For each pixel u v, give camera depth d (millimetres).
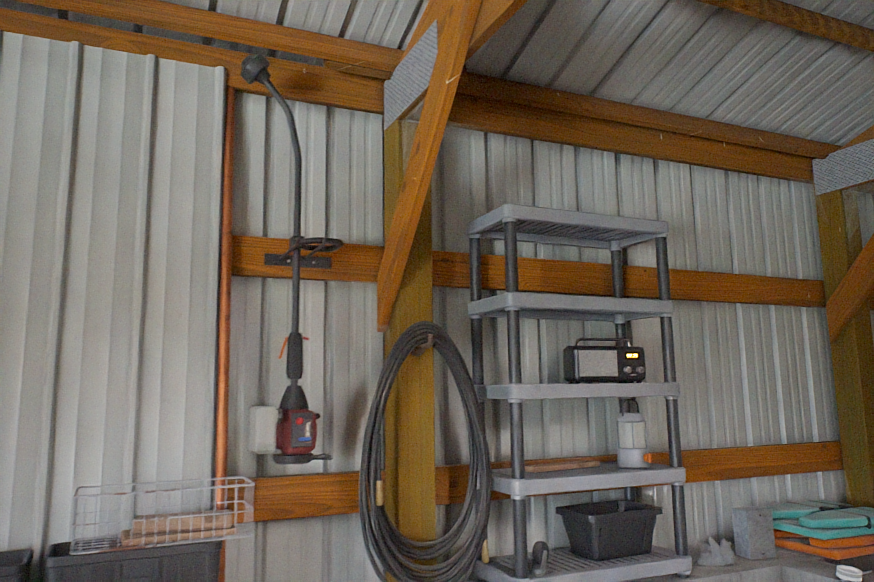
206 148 2354
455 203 2778
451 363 2382
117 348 2128
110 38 2288
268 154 2509
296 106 2563
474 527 2298
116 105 2258
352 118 2651
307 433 2109
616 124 3143
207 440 2171
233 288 2368
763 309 3407
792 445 3297
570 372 2604
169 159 2295
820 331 3553
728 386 3236
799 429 3385
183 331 2216
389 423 2432
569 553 2599
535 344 2834
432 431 2400
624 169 3172
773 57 2967
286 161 2514
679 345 3150
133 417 2097
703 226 3324
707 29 2737
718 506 3118
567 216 2517
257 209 2443
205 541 2052
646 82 2975
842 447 3421
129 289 2173
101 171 2202
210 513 1970
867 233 3830
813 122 3437
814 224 3660
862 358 3387
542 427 2811
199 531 1906
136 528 1872
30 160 2123
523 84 2856
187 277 2252
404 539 2231
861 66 3087
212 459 2175
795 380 3425
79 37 2249
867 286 3307
